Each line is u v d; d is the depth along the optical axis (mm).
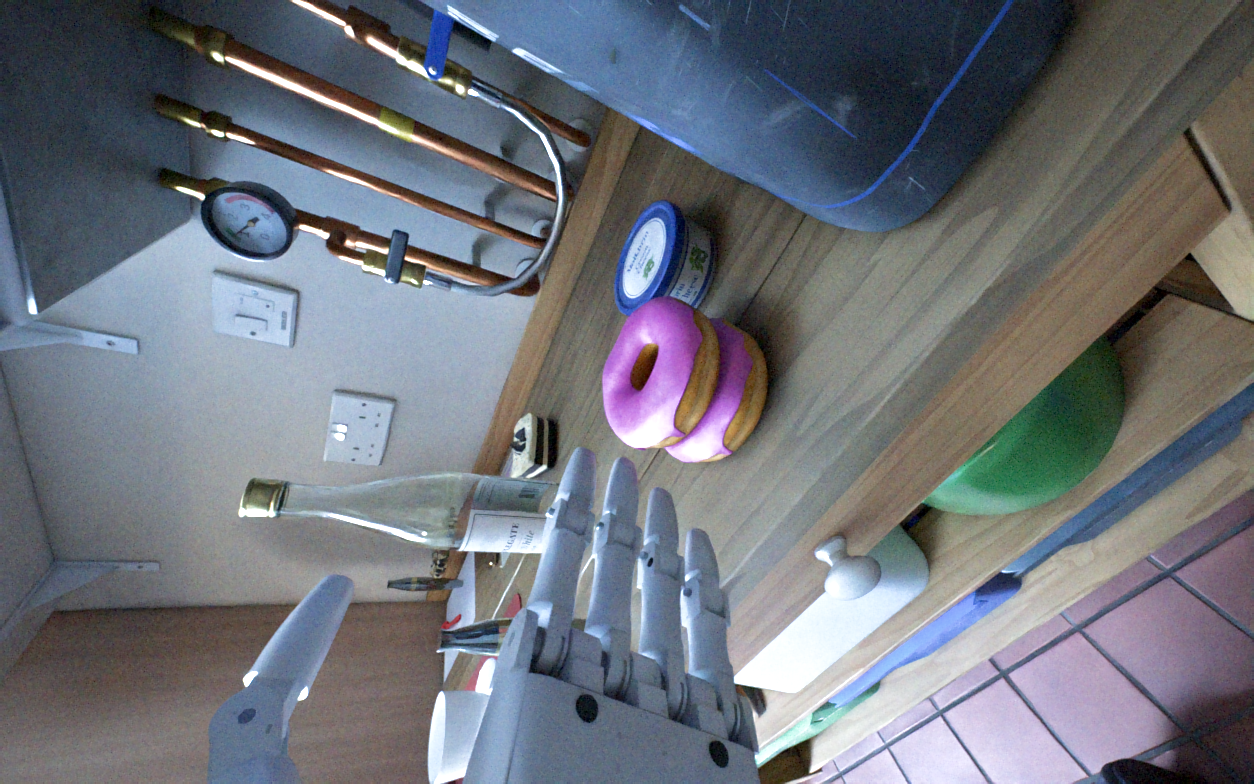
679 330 254
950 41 161
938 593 532
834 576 294
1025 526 475
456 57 488
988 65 170
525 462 571
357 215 549
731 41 143
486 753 94
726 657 148
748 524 277
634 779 99
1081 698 723
